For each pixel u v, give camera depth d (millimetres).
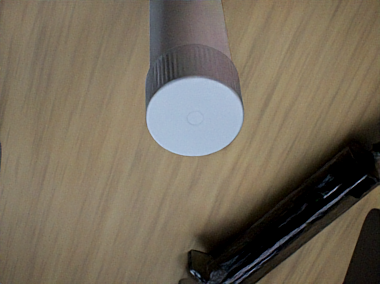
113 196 231
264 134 220
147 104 142
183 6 160
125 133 218
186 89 139
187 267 250
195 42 148
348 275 107
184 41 149
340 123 219
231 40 202
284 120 218
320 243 246
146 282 253
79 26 198
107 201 232
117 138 219
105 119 215
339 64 208
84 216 235
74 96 210
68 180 227
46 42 200
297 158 226
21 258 244
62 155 221
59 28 198
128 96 211
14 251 242
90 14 196
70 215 235
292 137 221
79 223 237
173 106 141
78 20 197
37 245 241
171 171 226
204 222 239
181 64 141
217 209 236
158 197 232
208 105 141
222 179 229
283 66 207
